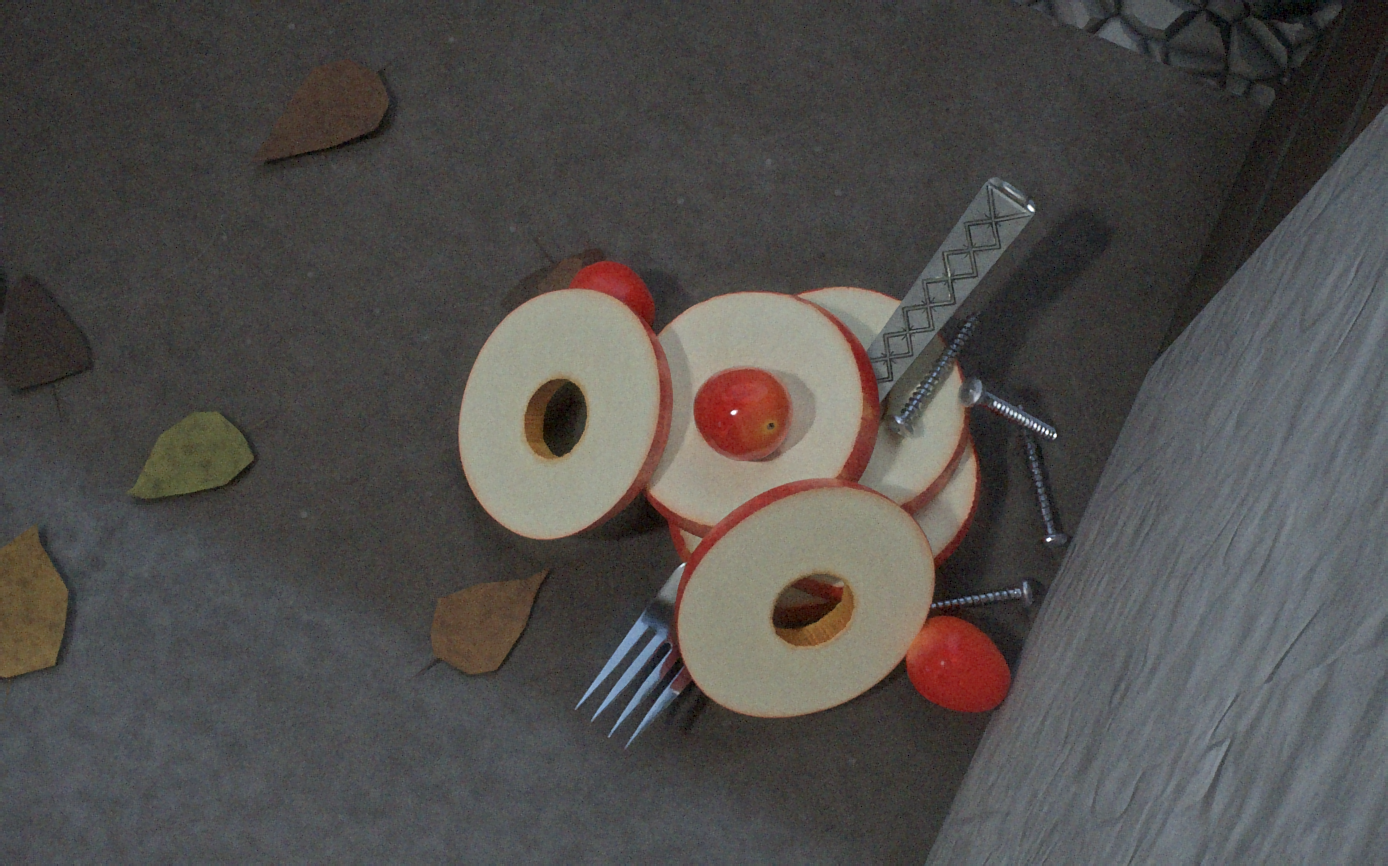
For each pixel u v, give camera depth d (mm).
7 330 494
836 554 430
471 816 455
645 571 473
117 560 476
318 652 468
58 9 524
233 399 489
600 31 519
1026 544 473
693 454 445
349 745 461
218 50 519
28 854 455
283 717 463
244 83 516
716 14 519
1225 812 198
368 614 471
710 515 438
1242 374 329
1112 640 330
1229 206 484
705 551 418
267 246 501
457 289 496
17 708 465
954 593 469
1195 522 303
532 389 463
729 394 422
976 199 447
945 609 464
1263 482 264
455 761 459
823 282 495
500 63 516
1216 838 197
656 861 451
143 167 509
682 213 502
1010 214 445
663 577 472
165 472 481
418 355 491
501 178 506
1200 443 339
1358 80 362
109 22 522
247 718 464
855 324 462
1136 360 487
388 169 507
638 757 459
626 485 437
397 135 510
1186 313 463
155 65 518
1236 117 507
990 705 444
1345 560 199
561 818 455
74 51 520
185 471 482
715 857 451
